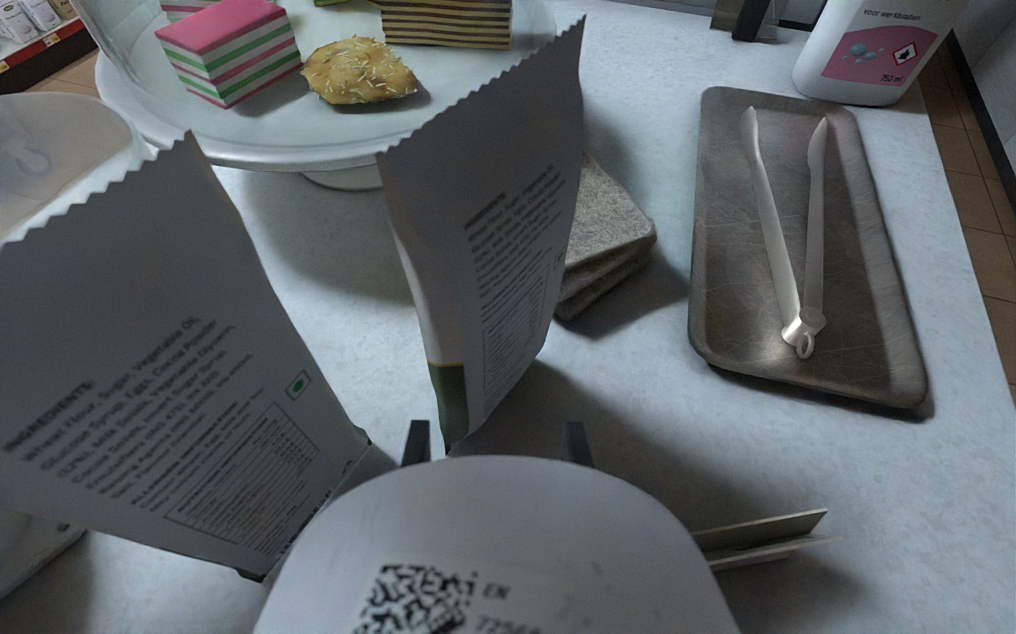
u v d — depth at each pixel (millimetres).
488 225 125
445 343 154
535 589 57
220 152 244
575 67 136
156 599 212
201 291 107
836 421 262
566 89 137
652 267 326
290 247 334
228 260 111
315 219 350
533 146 130
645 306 306
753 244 335
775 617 209
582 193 306
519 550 62
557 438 256
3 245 79
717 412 265
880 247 323
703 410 265
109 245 93
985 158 1839
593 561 62
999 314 1412
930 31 382
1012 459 250
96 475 100
